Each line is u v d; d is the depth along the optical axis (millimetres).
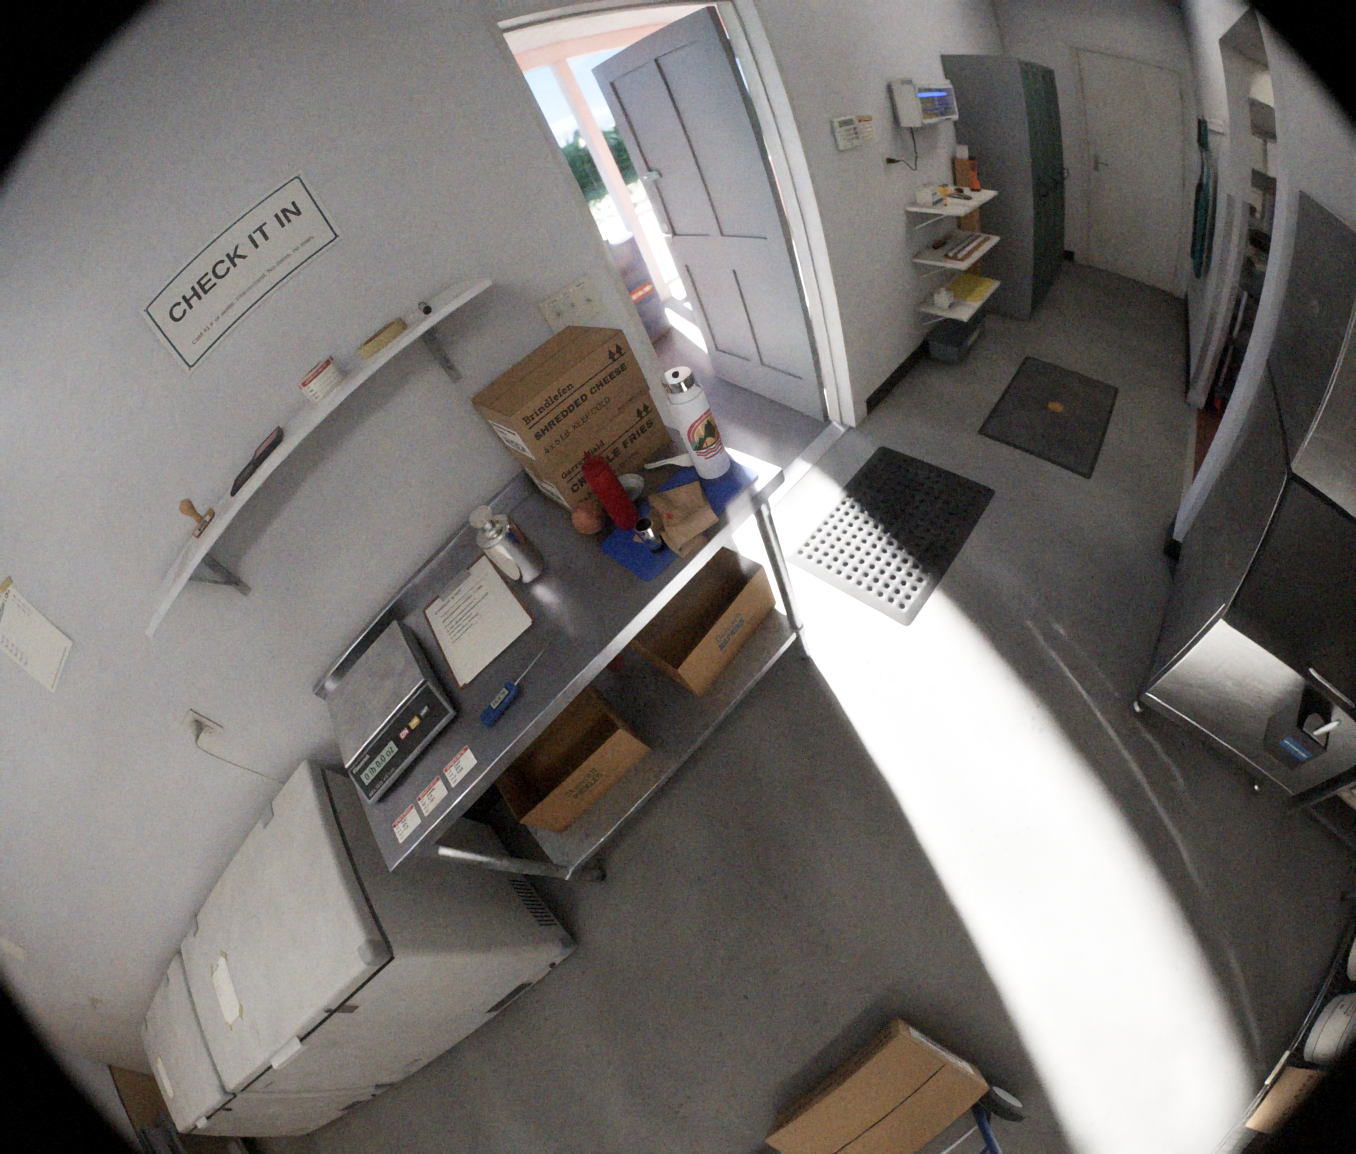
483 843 1460
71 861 395
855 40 1039
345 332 753
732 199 1641
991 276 2379
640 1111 897
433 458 1037
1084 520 1607
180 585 547
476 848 1390
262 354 644
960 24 1231
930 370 2407
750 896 1290
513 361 1060
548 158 821
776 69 989
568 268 1023
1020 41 1404
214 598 752
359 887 781
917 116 1325
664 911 1330
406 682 902
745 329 2316
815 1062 906
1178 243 1856
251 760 931
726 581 1703
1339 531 364
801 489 2176
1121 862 928
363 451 905
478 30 500
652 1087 952
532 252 941
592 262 1054
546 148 802
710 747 1624
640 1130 846
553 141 800
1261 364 637
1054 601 1487
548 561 1059
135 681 619
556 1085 992
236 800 913
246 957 655
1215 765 918
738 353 2567
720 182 1600
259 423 703
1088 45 1035
